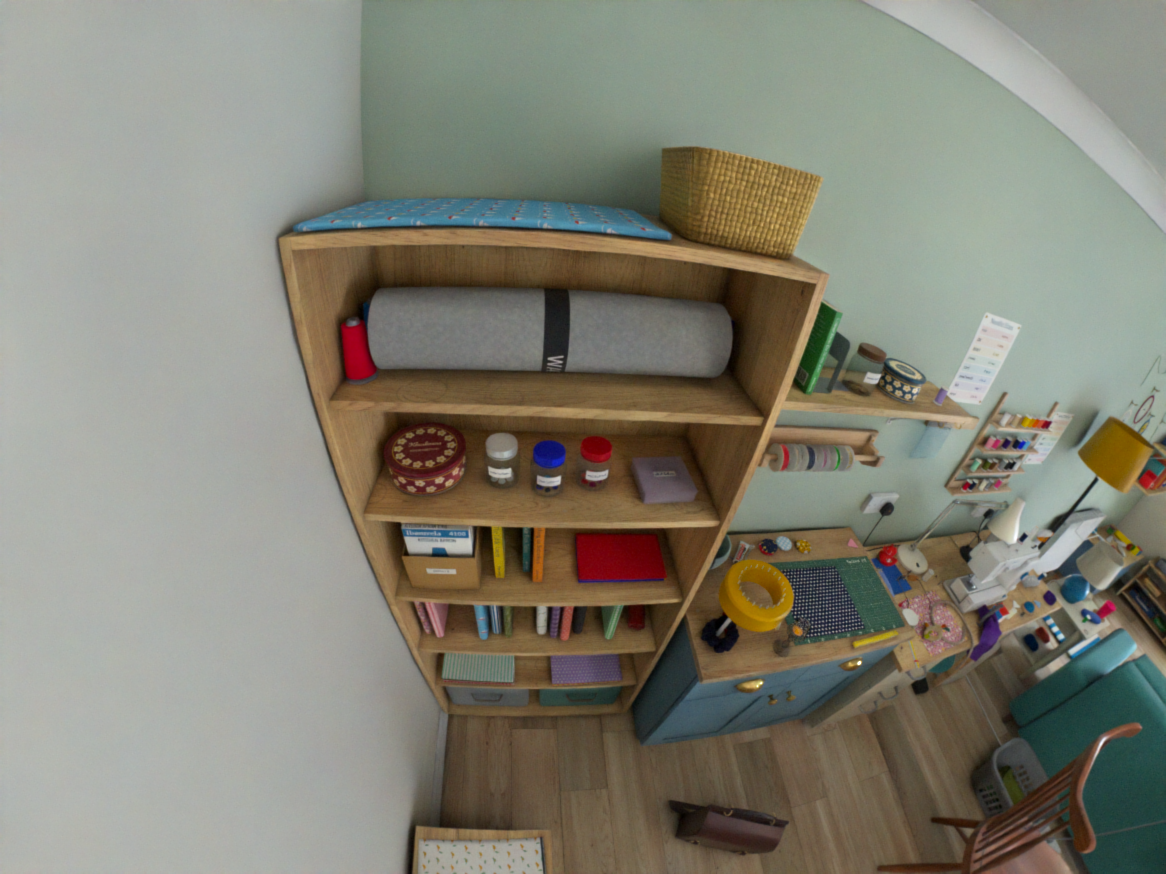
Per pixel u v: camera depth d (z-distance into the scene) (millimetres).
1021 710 1289
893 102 615
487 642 1160
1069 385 1120
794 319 593
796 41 560
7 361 133
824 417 1116
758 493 1282
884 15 503
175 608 290
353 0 453
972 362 1027
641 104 644
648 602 1010
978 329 955
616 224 506
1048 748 1071
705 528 914
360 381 648
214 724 309
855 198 750
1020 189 696
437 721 1383
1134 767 666
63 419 181
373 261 735
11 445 138
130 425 250
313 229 453
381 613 903
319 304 547
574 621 1168
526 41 563
